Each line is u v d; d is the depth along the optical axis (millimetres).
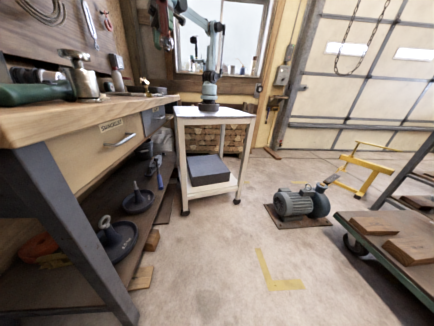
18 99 207
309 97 2001
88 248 295
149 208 789
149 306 586
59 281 477
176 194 1231
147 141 1403
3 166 184
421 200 976
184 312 574
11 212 228
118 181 1005
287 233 928
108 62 1038
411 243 621
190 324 545
